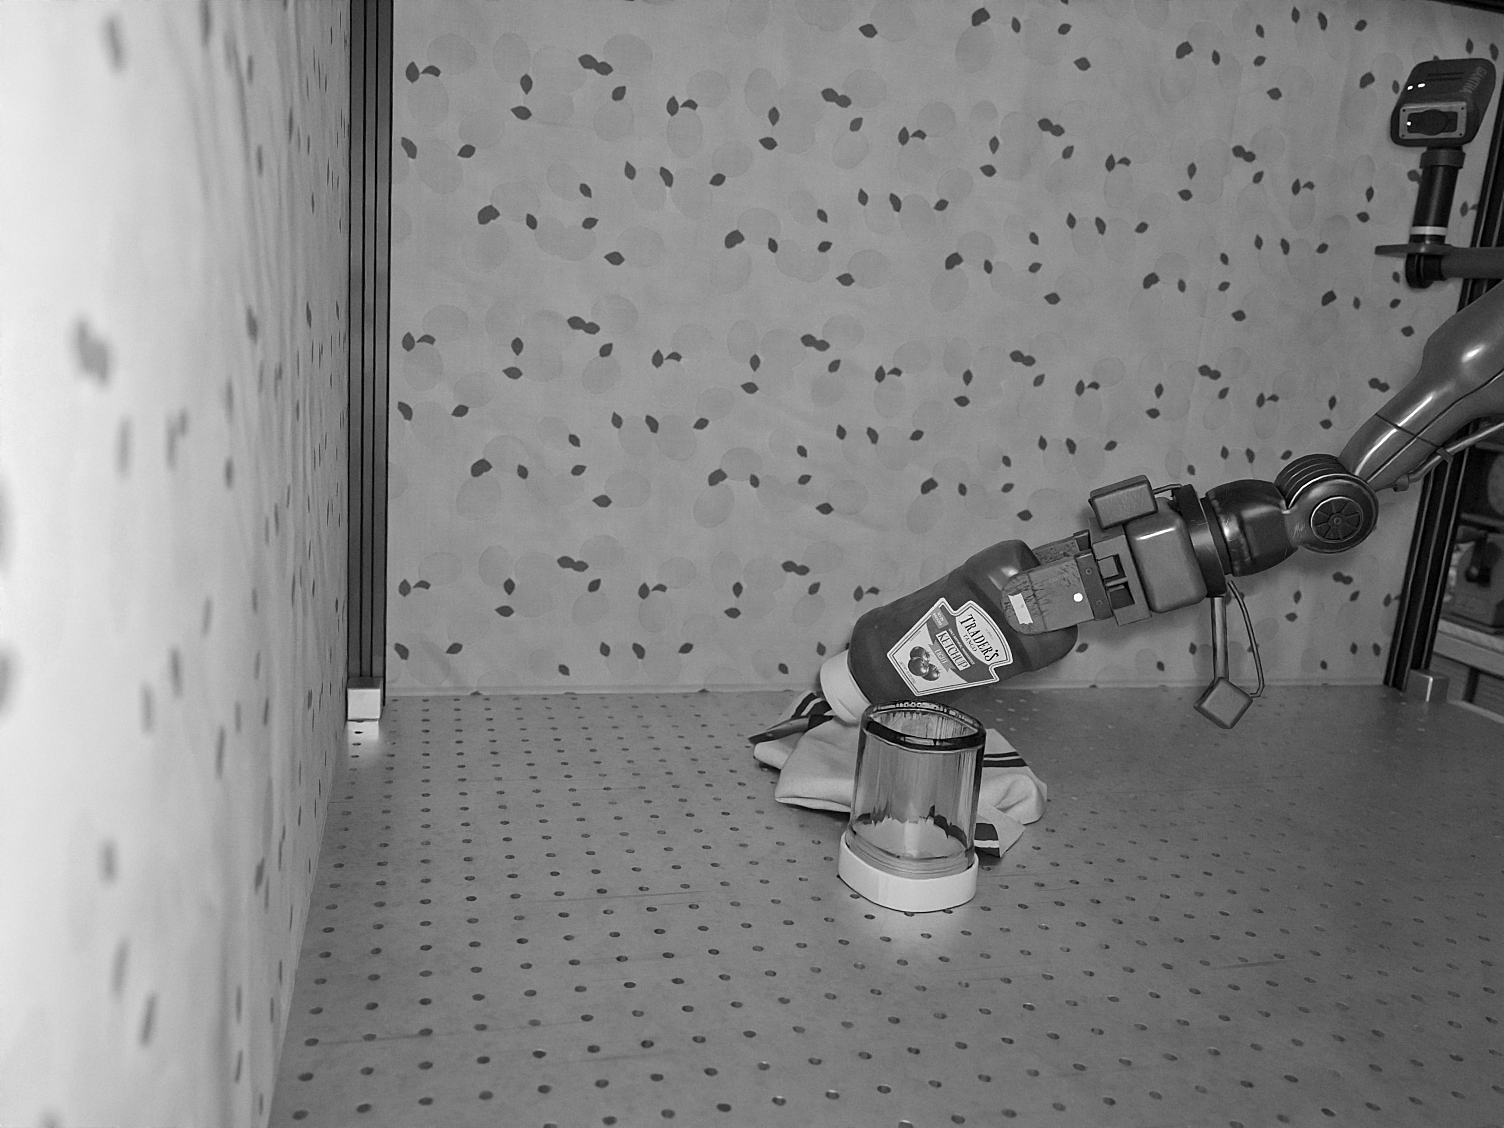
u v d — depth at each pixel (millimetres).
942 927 680
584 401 984
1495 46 1142
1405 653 1253
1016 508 1115
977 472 1096
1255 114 1090
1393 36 1110
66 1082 199
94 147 205
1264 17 1071
